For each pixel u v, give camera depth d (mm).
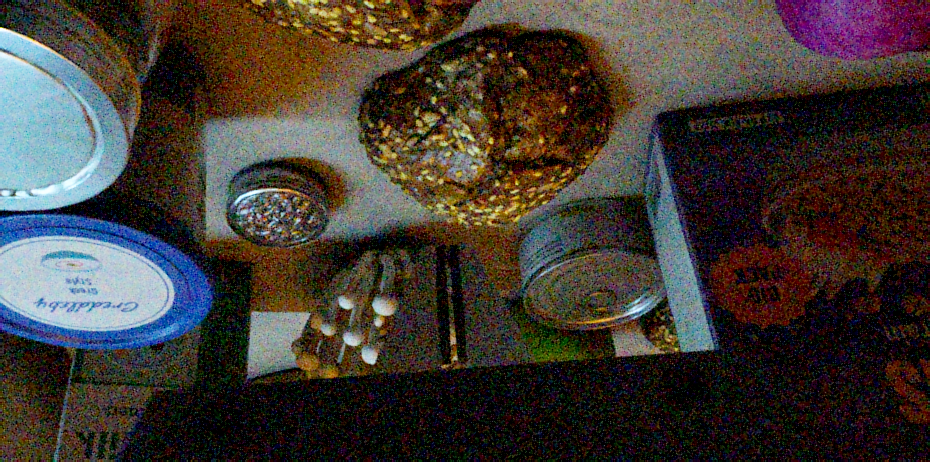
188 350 470
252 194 434
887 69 418
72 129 222
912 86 427
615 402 116
